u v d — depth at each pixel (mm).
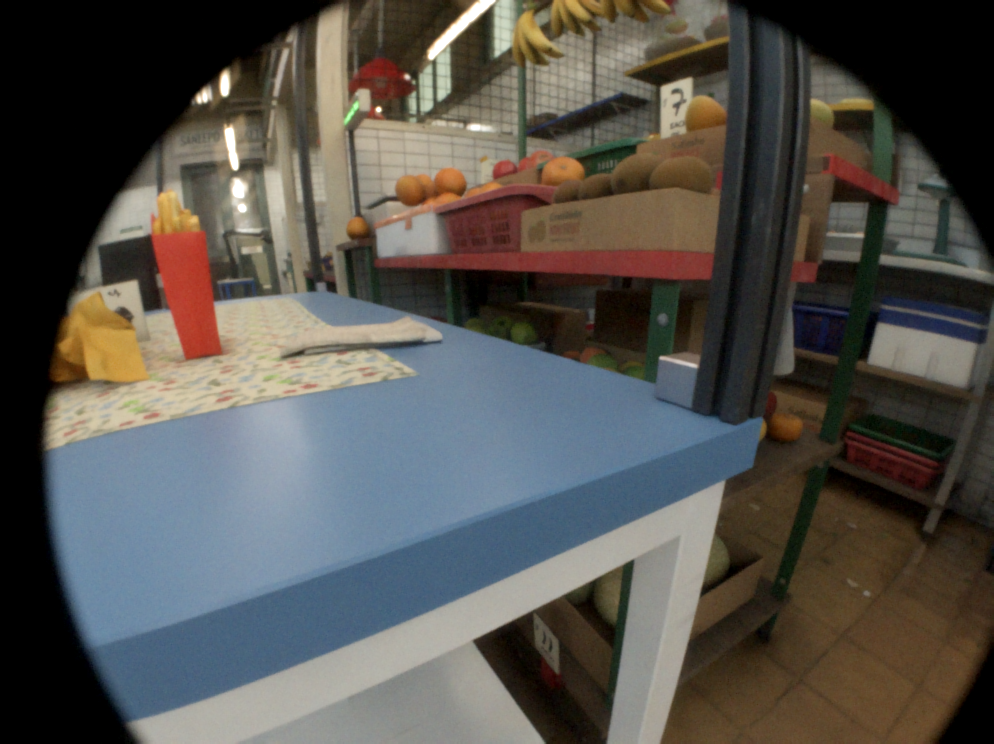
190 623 103
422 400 266
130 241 1858
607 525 190
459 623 173
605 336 934
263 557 125
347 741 518
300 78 1037
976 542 1233
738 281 210
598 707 676
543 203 589
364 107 1163
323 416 239
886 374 1295
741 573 814
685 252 369
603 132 2454
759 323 204
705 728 760
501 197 602
